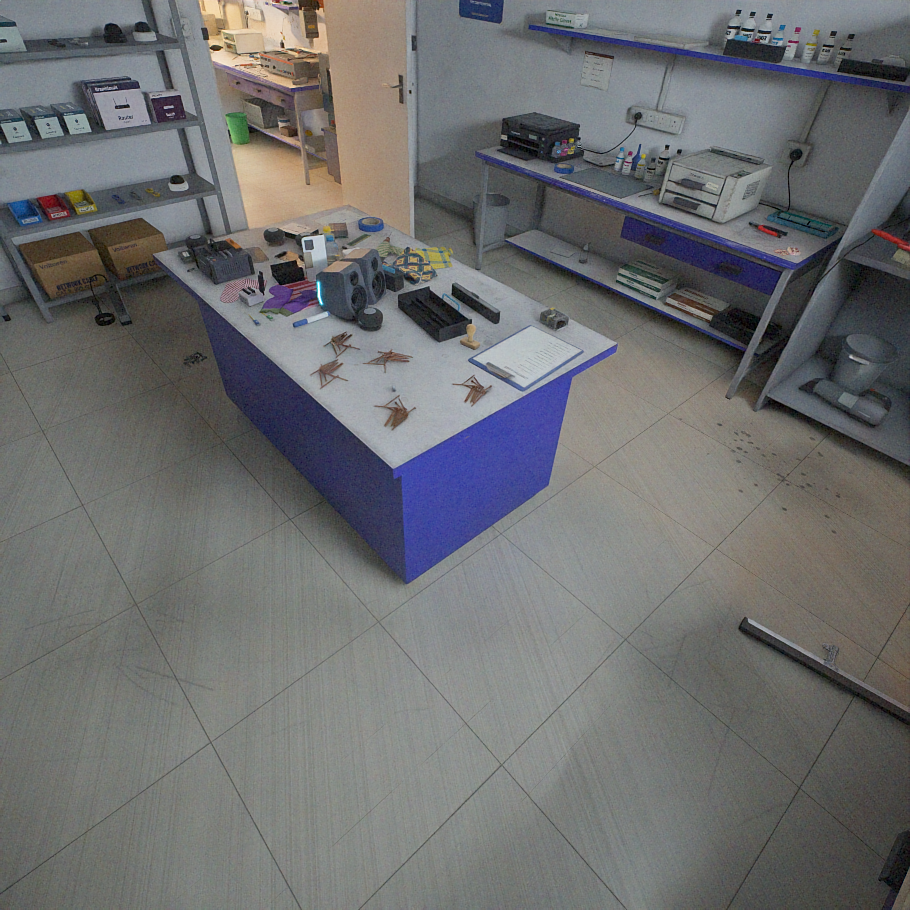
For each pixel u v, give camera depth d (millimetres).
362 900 1371
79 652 1807
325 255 2047
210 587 1998
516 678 1790
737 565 2142
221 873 1400
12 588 1969
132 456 2469
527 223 4181
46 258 3120
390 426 1500
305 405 1924
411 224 4018
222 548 2123
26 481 2340
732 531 2267
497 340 1838
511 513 2297
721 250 2612
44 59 2924
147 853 1425
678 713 1726
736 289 3235
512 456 1975
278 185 5067
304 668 1792
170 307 3422
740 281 2605
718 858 1456
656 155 3239
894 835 1506
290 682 1757
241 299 1961
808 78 2564
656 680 1800
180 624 1889
